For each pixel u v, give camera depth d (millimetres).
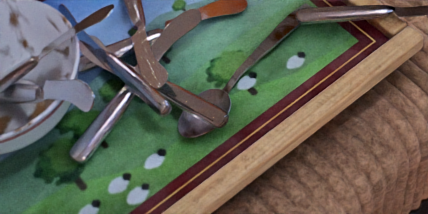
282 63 765
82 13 813
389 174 773
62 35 711
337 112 733
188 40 787
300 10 779
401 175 790
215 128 727
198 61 771
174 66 769
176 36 755
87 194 694
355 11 771
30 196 696
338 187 745
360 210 763
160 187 695
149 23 802
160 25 799
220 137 721
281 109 735
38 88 686
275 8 805
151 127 731
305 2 807
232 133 723
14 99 713
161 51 749
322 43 776
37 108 743
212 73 762
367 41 775
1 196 697
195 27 796
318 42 777
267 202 736
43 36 754
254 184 746
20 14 747
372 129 776
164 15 807
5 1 740
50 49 706
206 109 711
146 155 714
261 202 737
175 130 727
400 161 779
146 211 682
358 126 775
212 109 711
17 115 739
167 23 793
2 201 694
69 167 711
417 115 789
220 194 678
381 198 779
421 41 765
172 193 691
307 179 744
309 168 755
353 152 761
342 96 728
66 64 741
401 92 803
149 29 797
